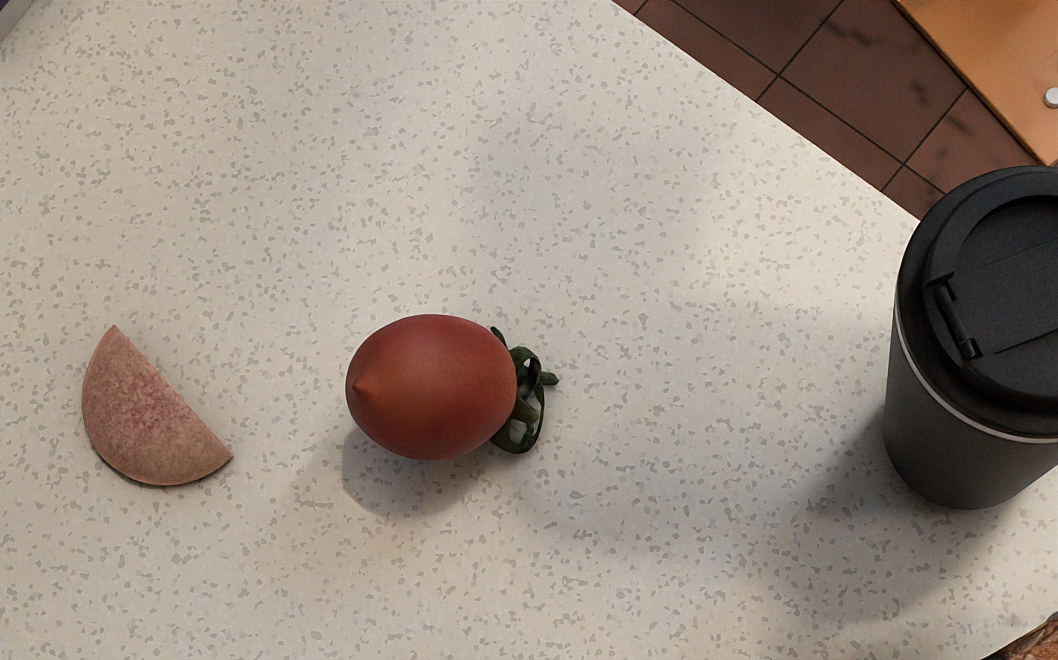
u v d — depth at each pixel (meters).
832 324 0.717
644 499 0.703
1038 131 1.690
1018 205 0.553
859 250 0.724
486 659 0.690
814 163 0.733
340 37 0.751
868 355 0.714
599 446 0.708
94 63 0.751
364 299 0.724
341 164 0.738
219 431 0.713
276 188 0.736
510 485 0.705
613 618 0.692
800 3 1.739
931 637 0.688
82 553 0.703
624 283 0.723
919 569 0.694
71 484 0.709
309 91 0.745
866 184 0.732
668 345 0.717
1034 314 0.543
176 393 0.702
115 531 0.705
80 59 0.751
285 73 0.748
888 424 0.664
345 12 0.753
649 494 0.703
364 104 0.744
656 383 0.713
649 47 0.747
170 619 0.696
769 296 0.721
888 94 1.715
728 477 0.704
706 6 1.741
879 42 1.728
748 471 0.704
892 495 0.701
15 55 0.753
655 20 1.738
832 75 1.721
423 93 0.744
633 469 0.706
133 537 0.704
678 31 1.735
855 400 0.710
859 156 1.701
